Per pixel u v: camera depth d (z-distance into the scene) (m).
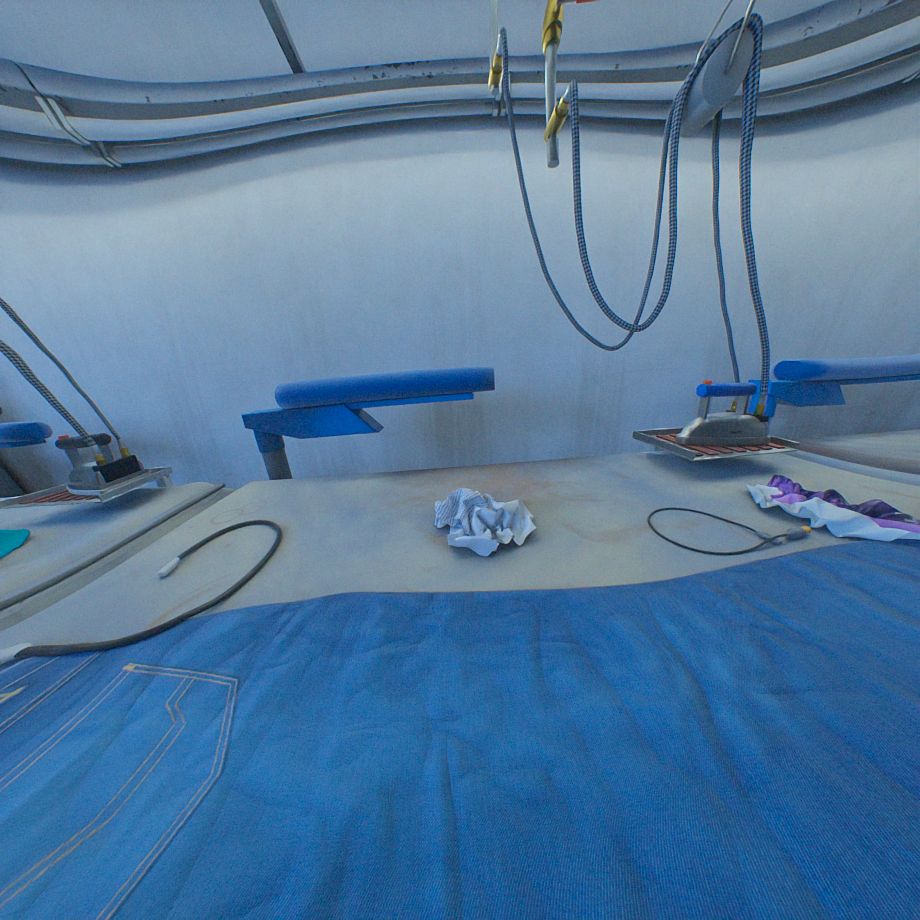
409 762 0.139
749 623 0.194
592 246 0.776
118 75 0.590
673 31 0.588
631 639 0.203
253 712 0.163
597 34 0.584
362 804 0.119
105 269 0.730
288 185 0.691
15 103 0.559
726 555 0.289
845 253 0.771
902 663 0.154
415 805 0.118
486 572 0.313
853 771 0.116
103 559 0.378
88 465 0.513
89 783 0.128
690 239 0.762
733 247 0.767
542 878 0.094
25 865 0.111
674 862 0.096
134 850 0.107
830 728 0.128
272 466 0.716
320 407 0.658
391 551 0.364
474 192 0.721
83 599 0.272
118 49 0.578
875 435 0.653
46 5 0.567
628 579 0.279
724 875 0.094
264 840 0.106
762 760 0.119
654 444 0.570
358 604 0.266
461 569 0.321
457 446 0.988
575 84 0.342
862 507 0.309
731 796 0.109
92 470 0.494
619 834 0.103
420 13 0.563
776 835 0.101
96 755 0.137
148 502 0.577
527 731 0.151
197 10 0.558
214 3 0.555
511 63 0.534
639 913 0.088
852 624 0.177
